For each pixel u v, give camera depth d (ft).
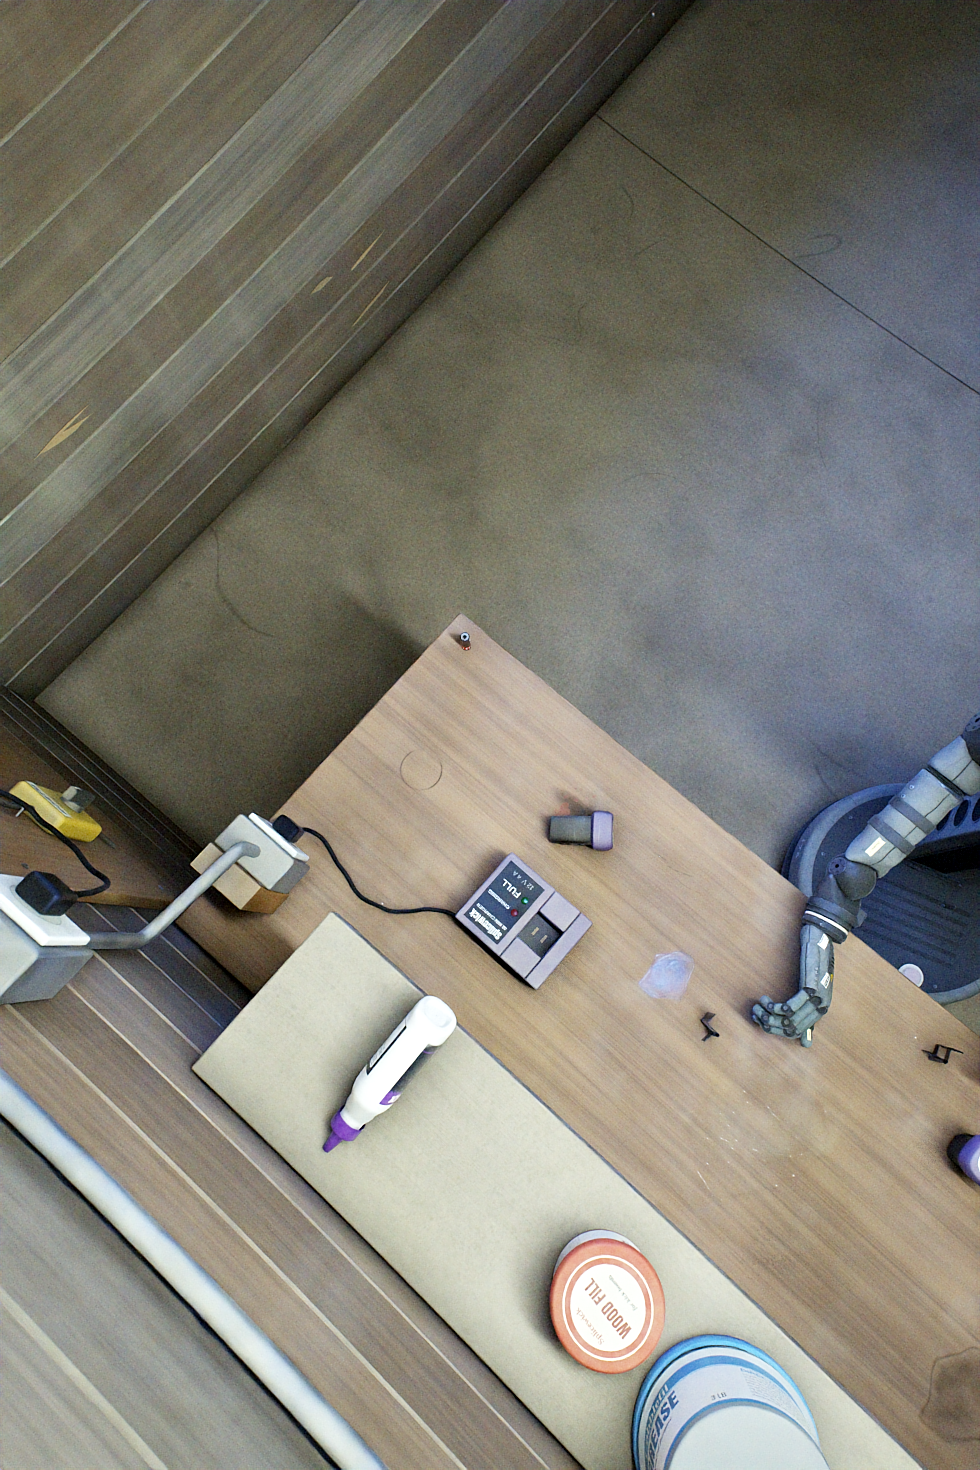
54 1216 2.151
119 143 5.425
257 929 4.997
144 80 5.314
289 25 5.820
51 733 7.414
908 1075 4.813
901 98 9.095
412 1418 2.603
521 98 8.064
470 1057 3.416
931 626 8.207
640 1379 3.232
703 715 8.105
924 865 7.065
